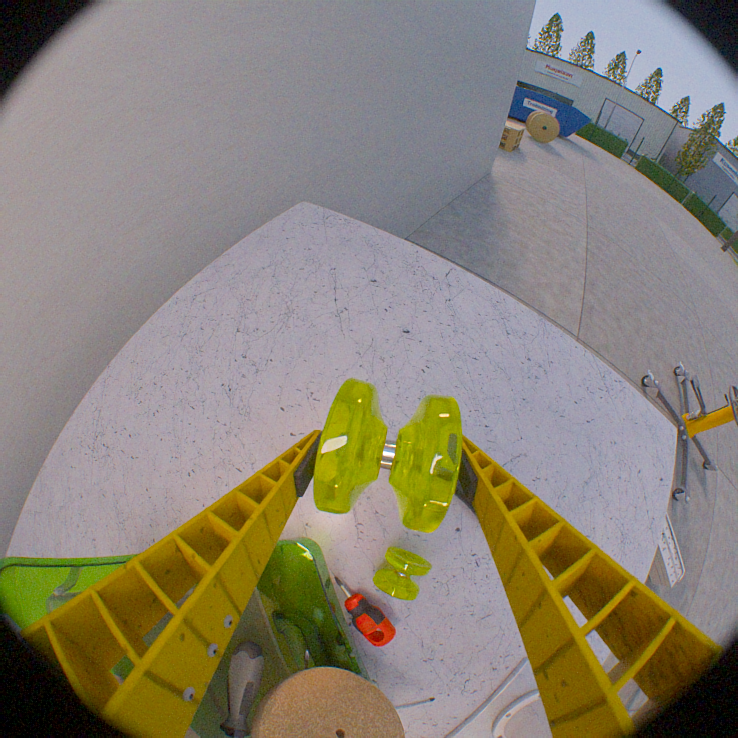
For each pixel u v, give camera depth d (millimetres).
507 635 180
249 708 61
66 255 238
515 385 356
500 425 327
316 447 82
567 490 276
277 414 330
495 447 312
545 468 294
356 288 439
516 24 696
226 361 366
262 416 328
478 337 395
